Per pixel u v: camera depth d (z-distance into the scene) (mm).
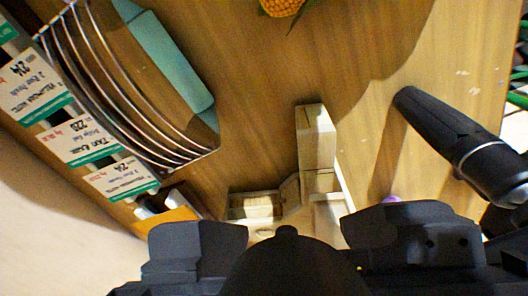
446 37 256
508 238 143
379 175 375
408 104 262
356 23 250
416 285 86
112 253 425
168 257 121
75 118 273
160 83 291
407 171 369
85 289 366
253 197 393
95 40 263
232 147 347
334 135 245
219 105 308
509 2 237
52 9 246
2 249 295
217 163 365
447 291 84
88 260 384
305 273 60
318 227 243
